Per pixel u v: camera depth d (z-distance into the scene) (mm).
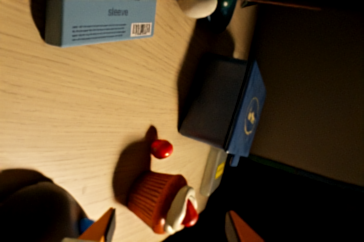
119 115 279
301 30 692
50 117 205
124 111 285
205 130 387
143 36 252
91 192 267
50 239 172
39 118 197
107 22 208
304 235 1384
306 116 654
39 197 184
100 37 205
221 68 402
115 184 301
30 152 196
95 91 242
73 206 211
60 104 211
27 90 184
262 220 1510
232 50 557
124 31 227
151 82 317
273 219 1482
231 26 520
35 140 198
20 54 173
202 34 410
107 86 254
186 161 473
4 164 179
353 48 624
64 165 228
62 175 229
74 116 227
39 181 208
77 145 237
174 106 383
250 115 441
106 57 244
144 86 307
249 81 379
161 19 306
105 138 268
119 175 304
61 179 228
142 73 298
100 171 272
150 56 304
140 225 379
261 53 733
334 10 658
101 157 269
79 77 222
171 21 325
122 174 308
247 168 1607
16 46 170
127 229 349
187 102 412
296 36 696
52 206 186
